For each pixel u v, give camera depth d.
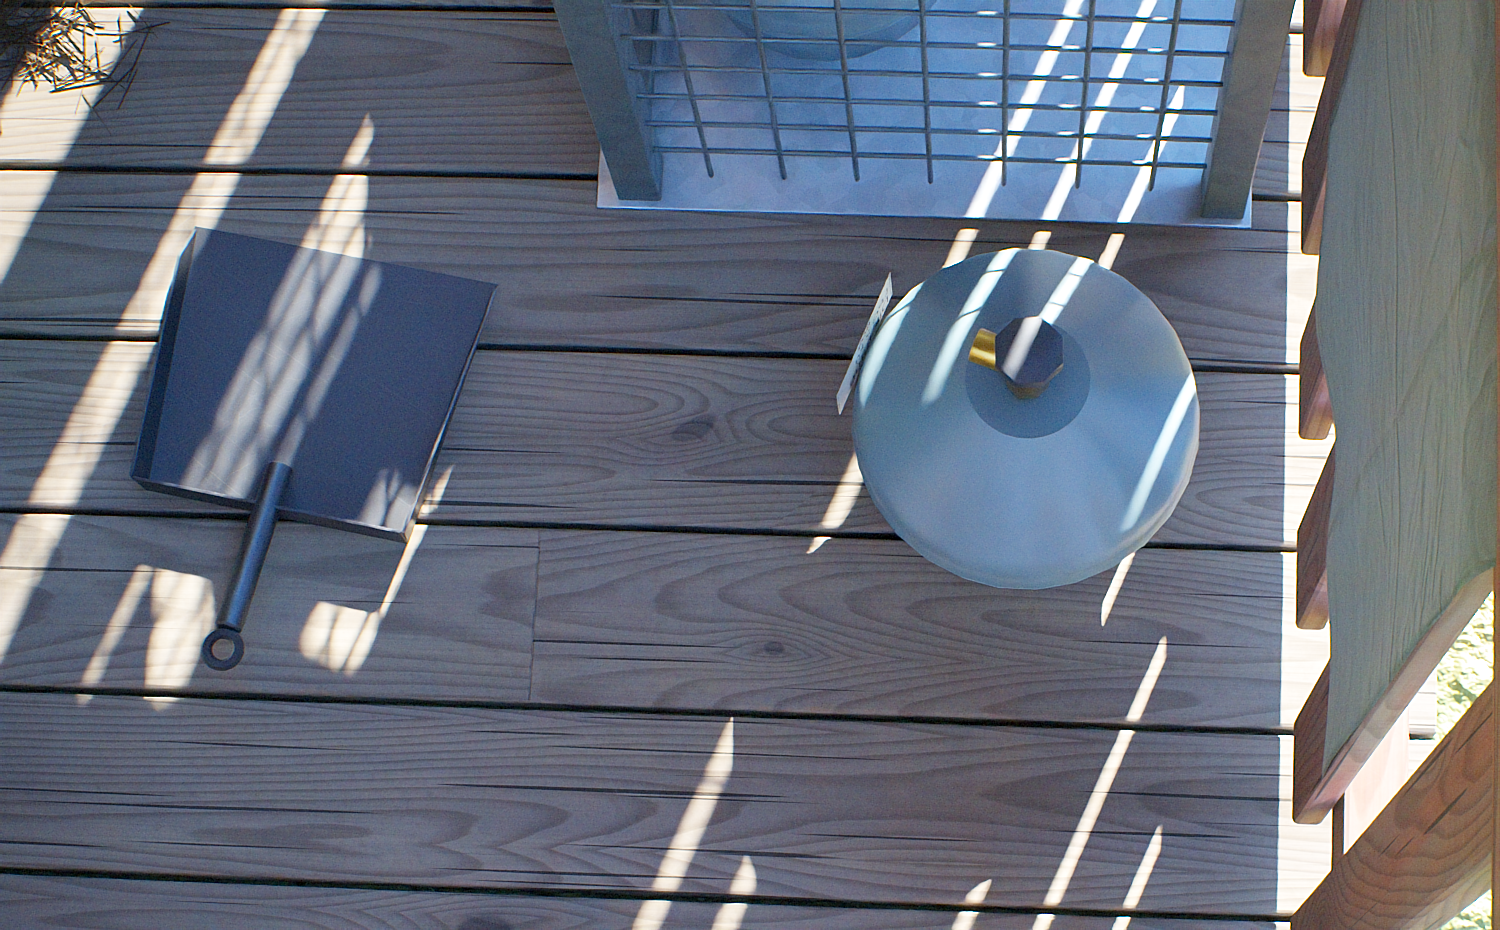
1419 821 1.416
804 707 2.117
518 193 2.183
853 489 2.144
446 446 2.150
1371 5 1.596
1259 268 2.172
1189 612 2.128
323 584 2.132
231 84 2.199
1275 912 2.092
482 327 2.150
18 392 2.158
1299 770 2.000
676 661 2.122
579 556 2.136
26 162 2.191
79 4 2.221
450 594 2.131
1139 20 1.866
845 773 2.108
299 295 2.169
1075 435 1.951
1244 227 2.173
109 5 2.222
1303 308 2.167
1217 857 2.098
